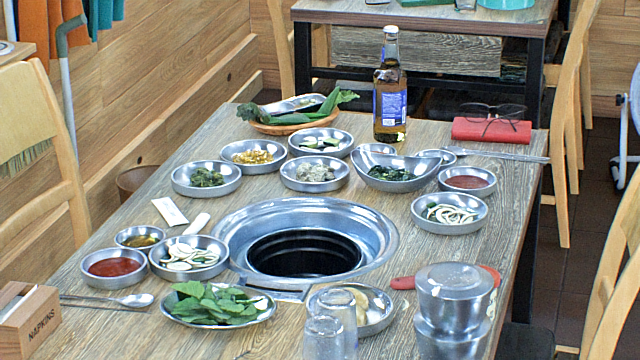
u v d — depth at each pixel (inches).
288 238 84.65
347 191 87.48
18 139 100.10
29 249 121.43
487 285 63.81
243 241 83.71
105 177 137.69
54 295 69.36
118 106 142.47
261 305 71.63
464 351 64.17
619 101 150.34
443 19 128.97
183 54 161.48
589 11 127.29
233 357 66.91
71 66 129.40
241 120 101.15
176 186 86.87
